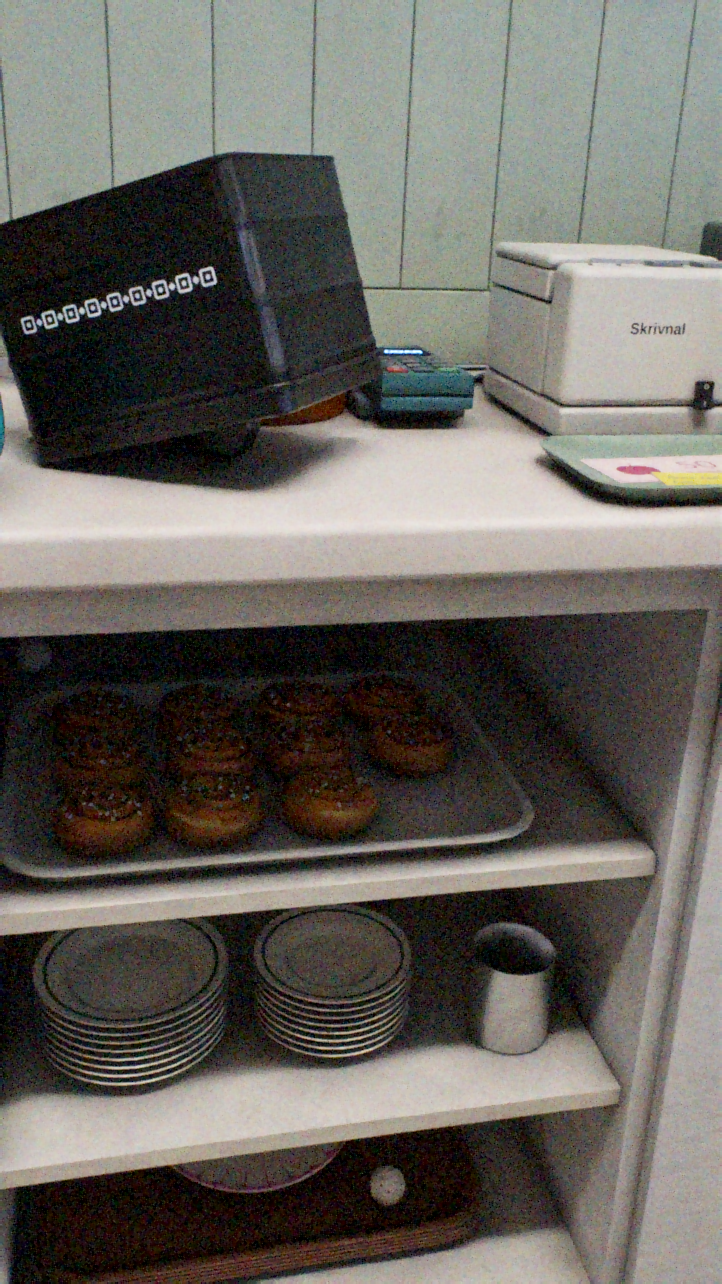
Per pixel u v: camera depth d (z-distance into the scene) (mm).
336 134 1145
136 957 1077
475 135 1173
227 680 1188
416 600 807
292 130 1135
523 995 1051
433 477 825
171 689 1173
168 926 1109
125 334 741
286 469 829
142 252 718
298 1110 1005
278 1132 982
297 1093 1023
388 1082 1040
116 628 768
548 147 1192
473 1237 1180
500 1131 1308
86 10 1063
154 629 774
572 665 1114
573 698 1115
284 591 784
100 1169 956
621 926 1033
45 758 1057
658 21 1169
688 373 933
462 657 1319
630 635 988
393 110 1148
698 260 934
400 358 1006
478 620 1388
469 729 1115
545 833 981
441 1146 1255
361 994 1031
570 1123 1173
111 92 1091
